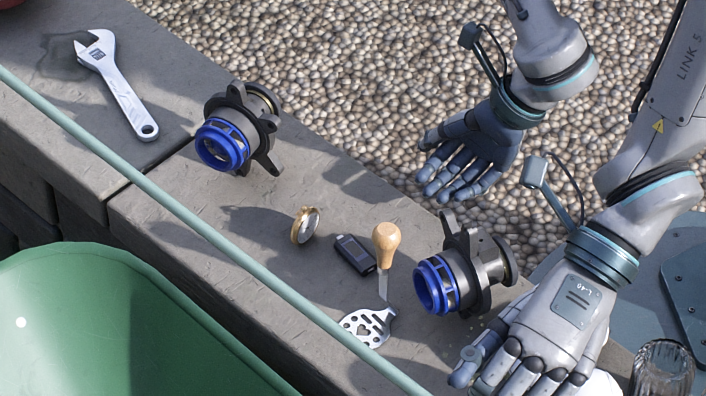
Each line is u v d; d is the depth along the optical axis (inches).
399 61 111.63
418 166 105.45
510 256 72.26
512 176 104.88
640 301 91.34
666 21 114.20
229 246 18.58
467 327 74.53
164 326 75.61
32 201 88.78
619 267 55.35
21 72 85.17
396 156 106.01
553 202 56.90
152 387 76.70
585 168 105.30
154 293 75.57
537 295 55.48
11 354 75.56
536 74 71.51
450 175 78.01
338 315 74.99
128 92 83.62
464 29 72.88
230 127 76.57
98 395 76.84
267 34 113.39
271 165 78.56
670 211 55.71
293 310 75.18
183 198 79.56
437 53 112.13
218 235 18.67
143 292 75.97
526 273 99.79
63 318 76.61
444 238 77.90
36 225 90.35
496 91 73.56
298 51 112.29
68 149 81.64
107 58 85.07
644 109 55.39
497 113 73.68
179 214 18.92
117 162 19.42
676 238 94.27
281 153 81.44
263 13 114.76
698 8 53.40
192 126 82.62
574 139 106.94
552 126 107.69
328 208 79.13
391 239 70.30
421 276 72.94
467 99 109.30
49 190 86.92
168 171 80.70
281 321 74.78
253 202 79.39
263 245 77.66
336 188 79.95
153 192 19.12
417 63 111.50
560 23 72.07
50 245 76.80
